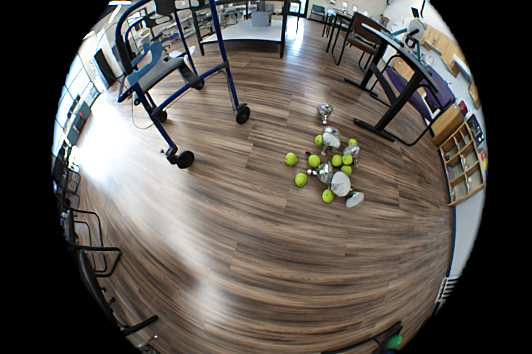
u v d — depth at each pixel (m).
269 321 0.388
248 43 1.624
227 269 0.515
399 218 0.612
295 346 0.282
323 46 1.788
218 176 0.719
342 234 0.600
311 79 1.170
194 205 0.641
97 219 0.416
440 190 0.679
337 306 0.409
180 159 0.627
